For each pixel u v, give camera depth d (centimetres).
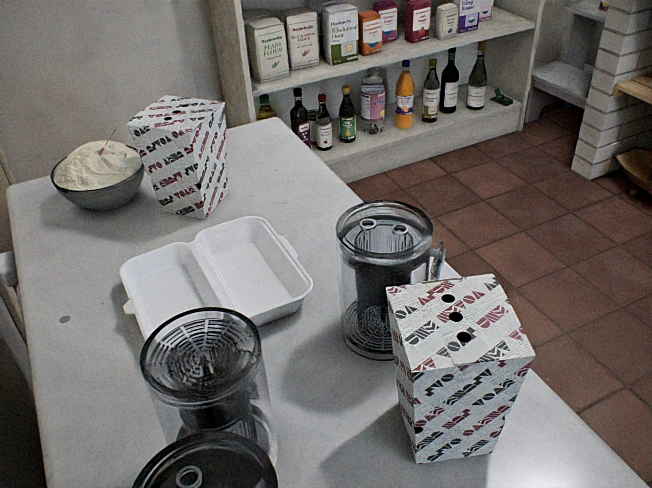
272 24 207.8
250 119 217.8
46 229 91.6
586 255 211.9
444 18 236.8
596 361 175.2
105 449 61.0
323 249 84.7
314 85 259.0
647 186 224.4
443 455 57.6
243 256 83.9
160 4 214.0
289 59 222.9
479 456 58.5
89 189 88.5
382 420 62.2
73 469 59.4
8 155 218.4
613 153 245.4
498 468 57.4
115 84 221.8
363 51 231.7
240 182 99.5
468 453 58.0
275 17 213.9
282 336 72.1
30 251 87.5
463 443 56.6
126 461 59.8
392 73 273.5
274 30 209.3
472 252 216.2
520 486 55.9
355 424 62.0
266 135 111.9
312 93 260.6
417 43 241.0
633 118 239.0
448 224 229.8
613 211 231.4
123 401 65.6
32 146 220.4
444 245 220.0
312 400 64.6
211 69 234.9
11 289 128.9
